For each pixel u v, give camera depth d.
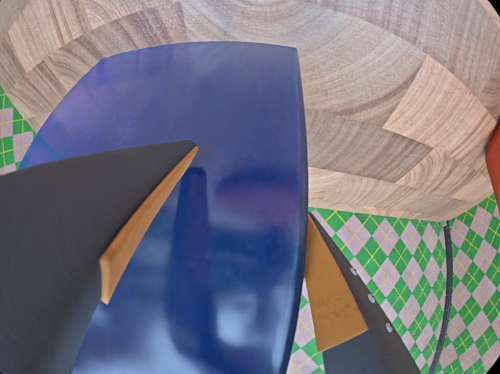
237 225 0.059
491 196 0.172
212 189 0.064
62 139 0.078
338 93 0.152
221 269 0.052
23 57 0.084
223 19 0.108
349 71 0.128
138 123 0.080
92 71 0.120
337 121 0.183
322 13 0.089
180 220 0.059
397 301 0.286
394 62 0.102
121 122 0.081
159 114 0.082
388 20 0.072
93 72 0.118
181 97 0.088
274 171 0.068
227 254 0.054
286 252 0.055
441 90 0.097
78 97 0.099
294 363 0.247
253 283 0.051
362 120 0.172
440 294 0.265
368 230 0.371
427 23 0.053
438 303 0.254
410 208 0.328
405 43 0.082
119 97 0.091
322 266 0.051
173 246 0.055
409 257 0.332
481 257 0.172
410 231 0.363
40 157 0.073
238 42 0.123
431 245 0.338
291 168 0.068
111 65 0.119
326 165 0.259
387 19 0.072
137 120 0.081
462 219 0.286
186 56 0.112
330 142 0.215
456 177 0.190
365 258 0.342
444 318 0.218
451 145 0.145
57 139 0.079
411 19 0.060
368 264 0.336
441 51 0.065
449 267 0.285
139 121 0.080
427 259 0.322
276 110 0.083
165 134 0.076
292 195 0.063
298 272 0.052
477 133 0.103
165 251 0.054
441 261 0.311
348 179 0.279
